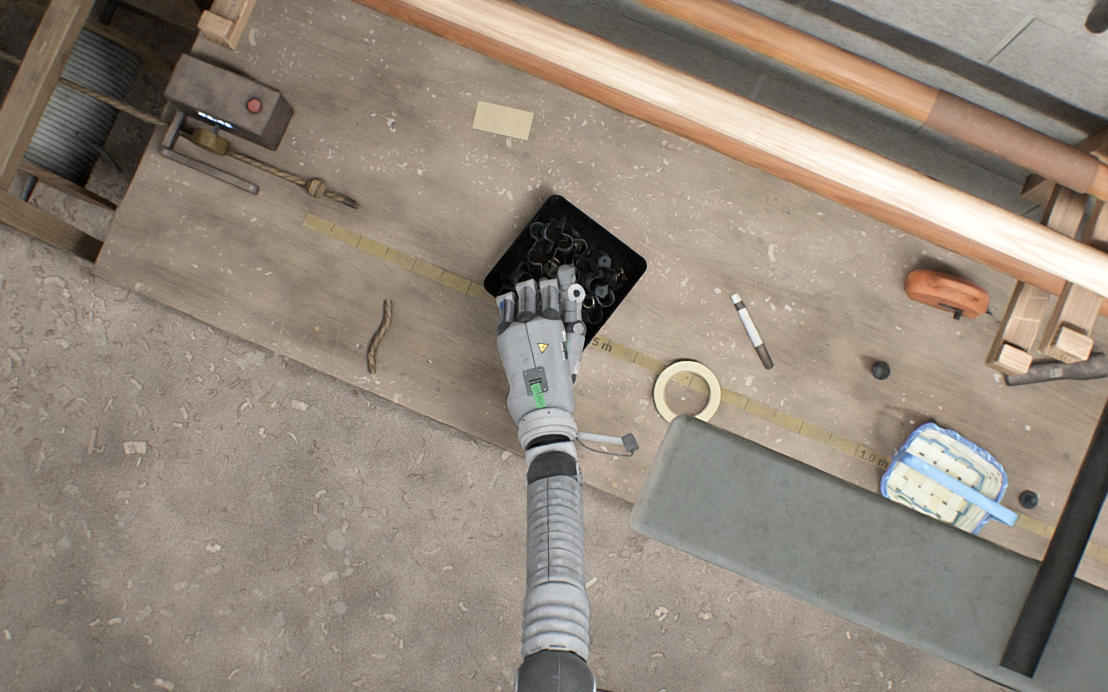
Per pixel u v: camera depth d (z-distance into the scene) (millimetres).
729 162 2984
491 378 2955
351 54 2997
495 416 2951
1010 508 2941
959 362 2959
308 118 2988
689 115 1965
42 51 2611
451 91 2992
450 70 2995
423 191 2979
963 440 2825
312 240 2972
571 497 2575
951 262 2972
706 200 2979
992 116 1959
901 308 2966
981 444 2949
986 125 1955
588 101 2991
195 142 2922
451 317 2963
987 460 2830
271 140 2910
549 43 1958
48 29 2613
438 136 2986
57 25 2614
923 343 2961
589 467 2945
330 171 2981
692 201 2979
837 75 1966
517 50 2206
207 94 2839
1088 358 2920
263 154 2983
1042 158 1954
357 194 2978
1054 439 2949
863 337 2962
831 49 1965
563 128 2988
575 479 2624
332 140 2985
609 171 2982
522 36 1961
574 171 2982
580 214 2921
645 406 2952
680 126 2207
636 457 2946
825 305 2966
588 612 2409
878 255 2972
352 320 2962
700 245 2973
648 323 2963
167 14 3449
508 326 2713
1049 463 2946
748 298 2966
